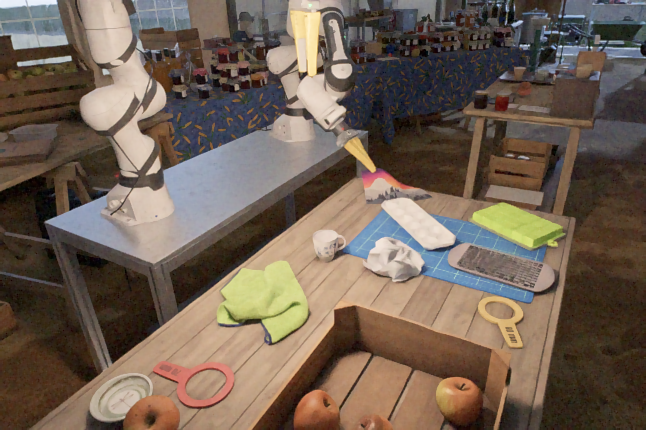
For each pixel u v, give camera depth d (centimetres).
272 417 66.5
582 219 282.2
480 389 73.9
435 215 130.6
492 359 69.9
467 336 86.6
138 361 83.6
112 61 113.6
